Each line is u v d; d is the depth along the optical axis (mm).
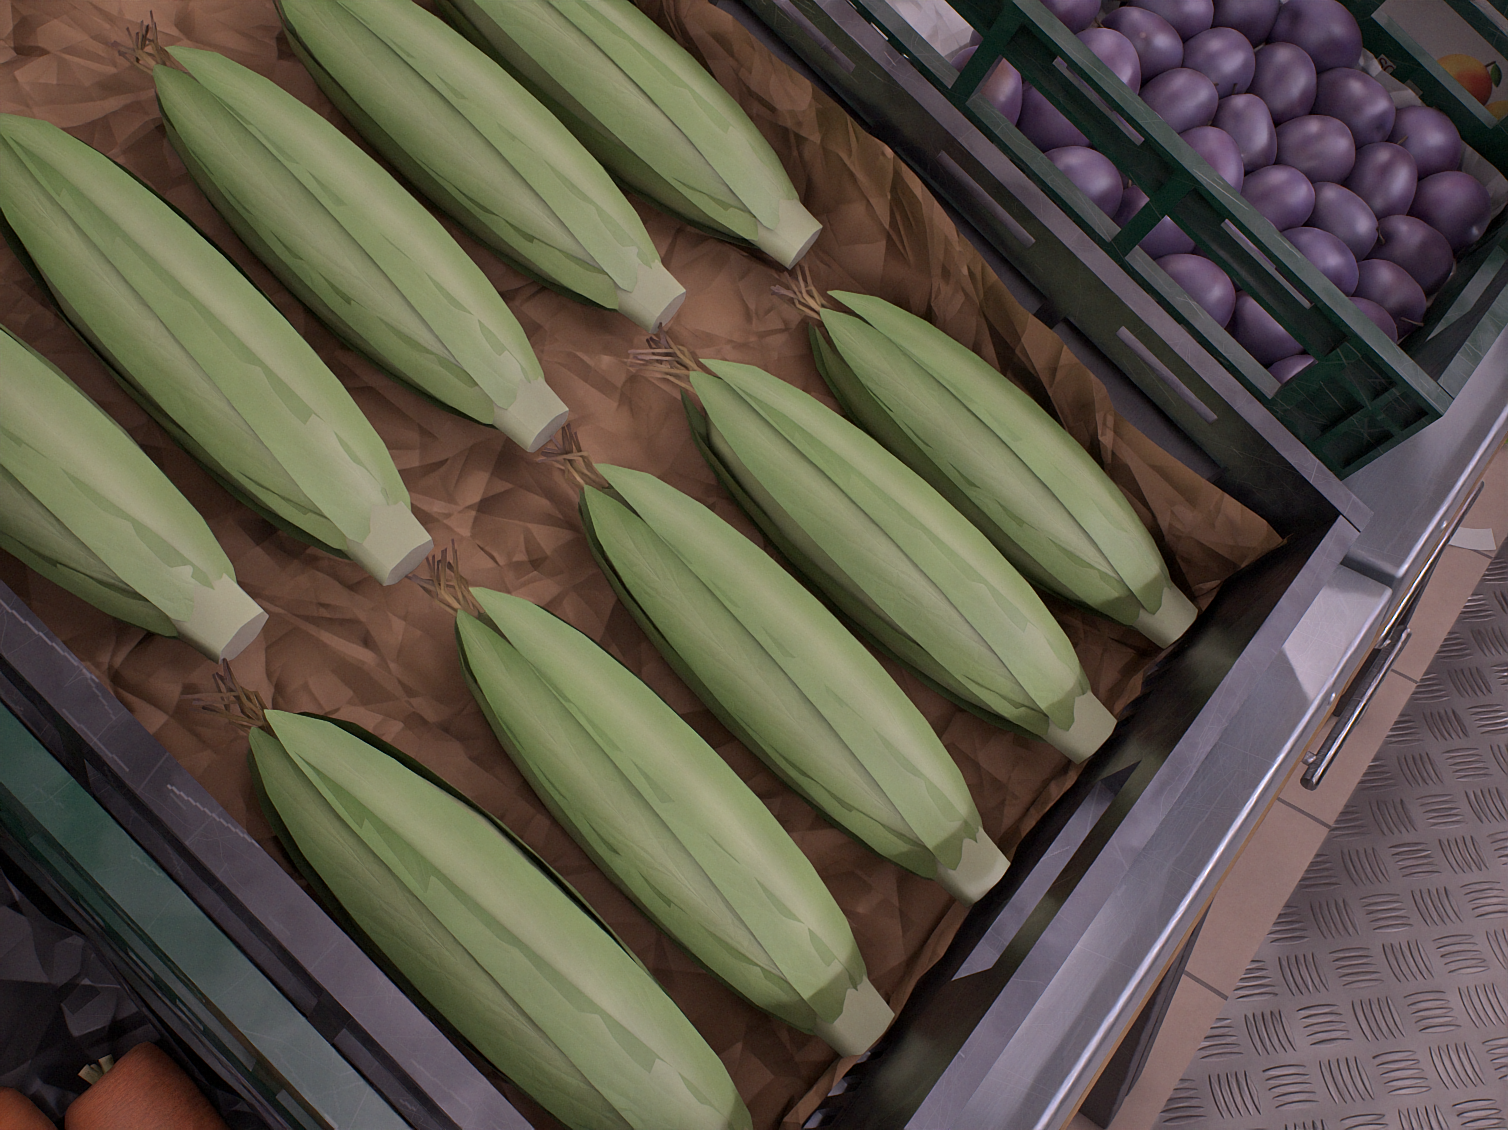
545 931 429
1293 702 583
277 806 437
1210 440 575
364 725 492
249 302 480
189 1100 408
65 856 368
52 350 507
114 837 360
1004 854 531
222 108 517
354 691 498
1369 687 1006
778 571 516
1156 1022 994
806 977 466
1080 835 516
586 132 595
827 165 607
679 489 577
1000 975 439
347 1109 353
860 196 607
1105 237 655
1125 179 701
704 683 508
